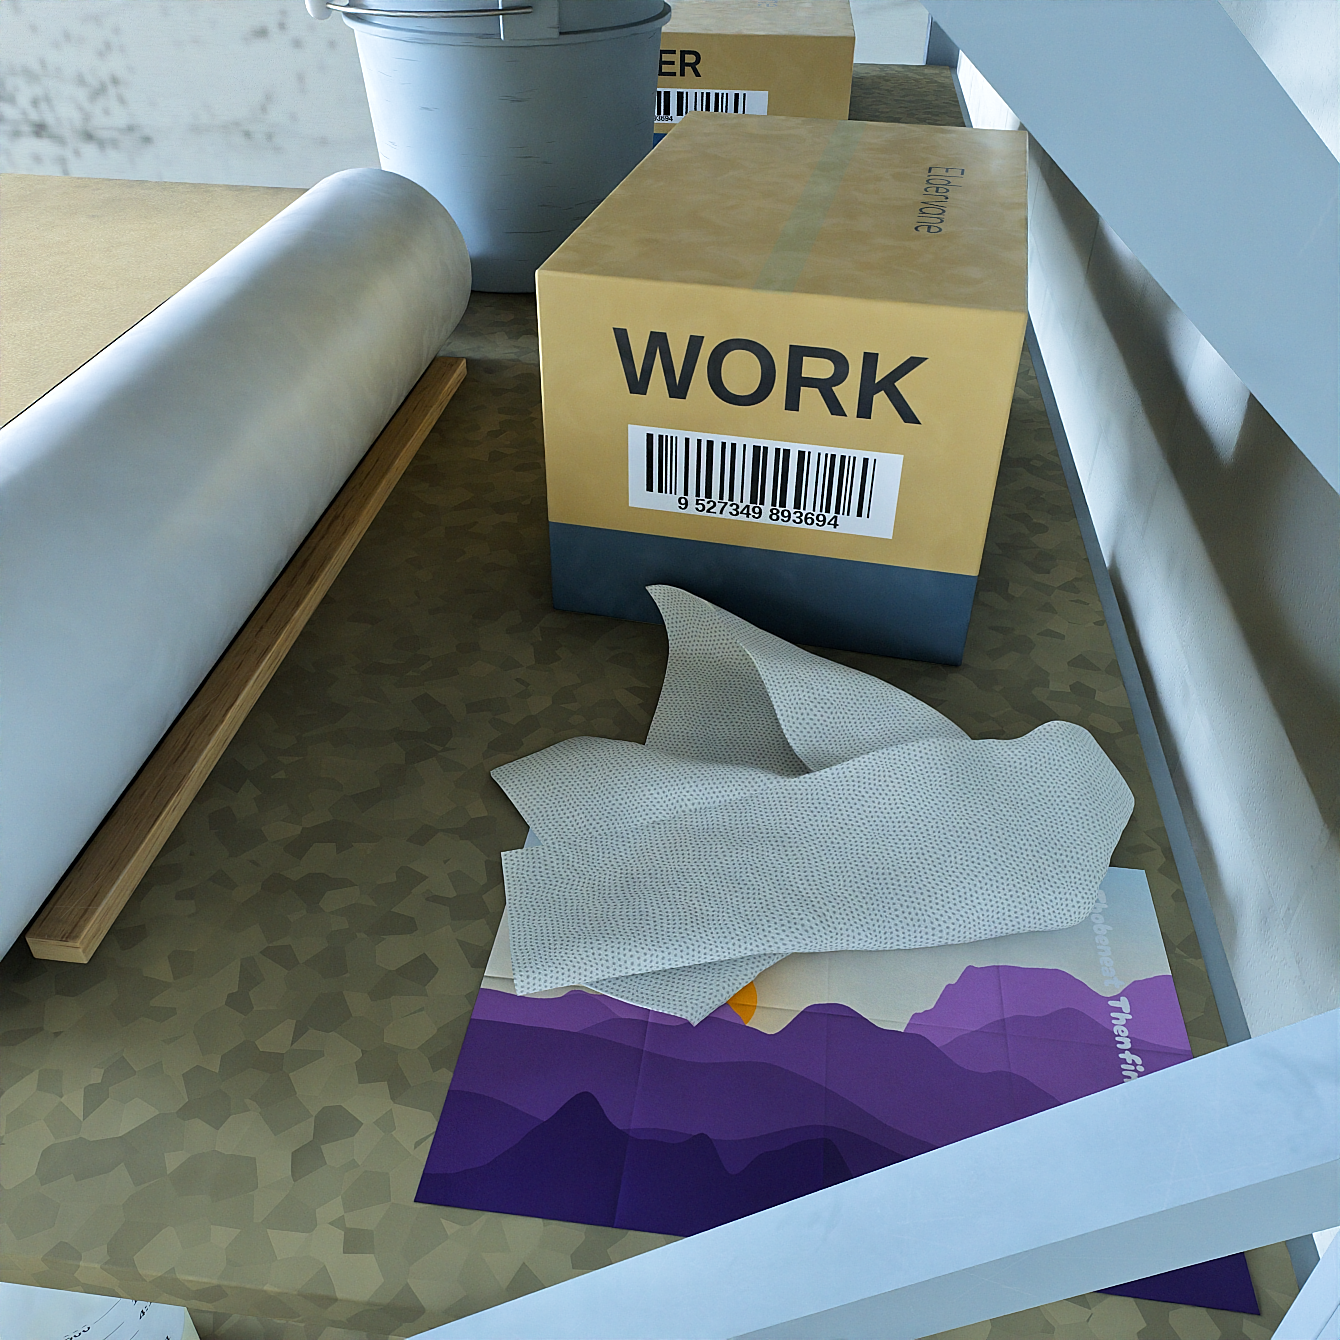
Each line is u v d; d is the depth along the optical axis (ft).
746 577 1.883
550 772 1.659
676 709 1.795
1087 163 0.349
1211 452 2.702
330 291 2.145
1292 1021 2.059
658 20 2.976
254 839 1.580
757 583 1.885
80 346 7.620
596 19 2.838
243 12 9.685
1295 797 2.119
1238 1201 0.624
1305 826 2.070
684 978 1.376
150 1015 1.359
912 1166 0.768
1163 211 0.354
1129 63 0.333
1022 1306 0.710
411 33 2.808
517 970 1.372
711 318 1.658
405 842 1.578
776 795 1.566
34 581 1.382
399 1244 1.153
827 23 4.007
